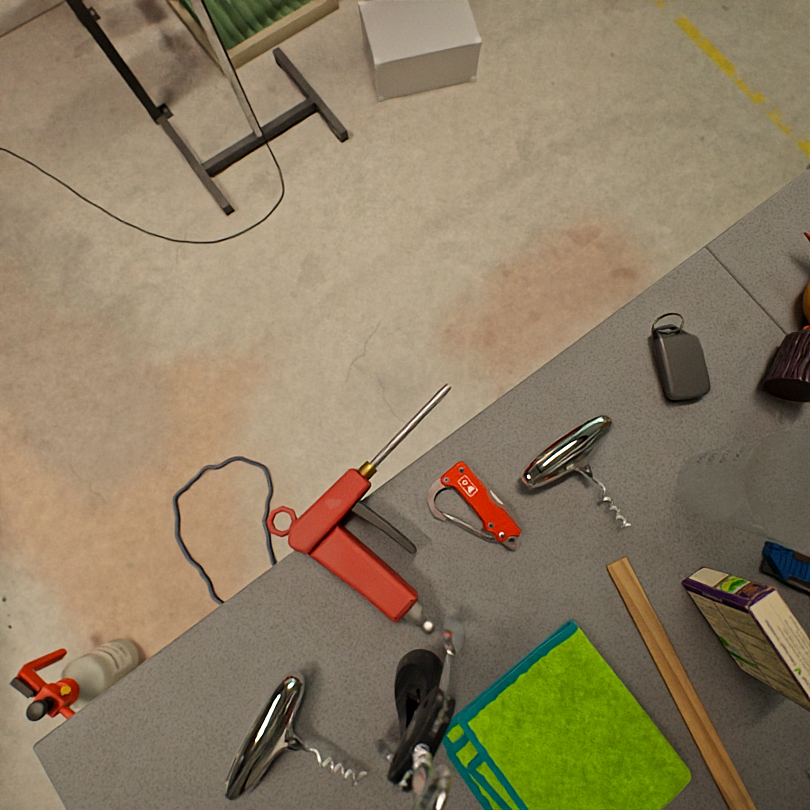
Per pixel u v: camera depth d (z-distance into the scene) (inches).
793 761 13.59
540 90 58.36
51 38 59.20
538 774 13.15
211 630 14.10
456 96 58.13
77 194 55.17
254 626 14.12
